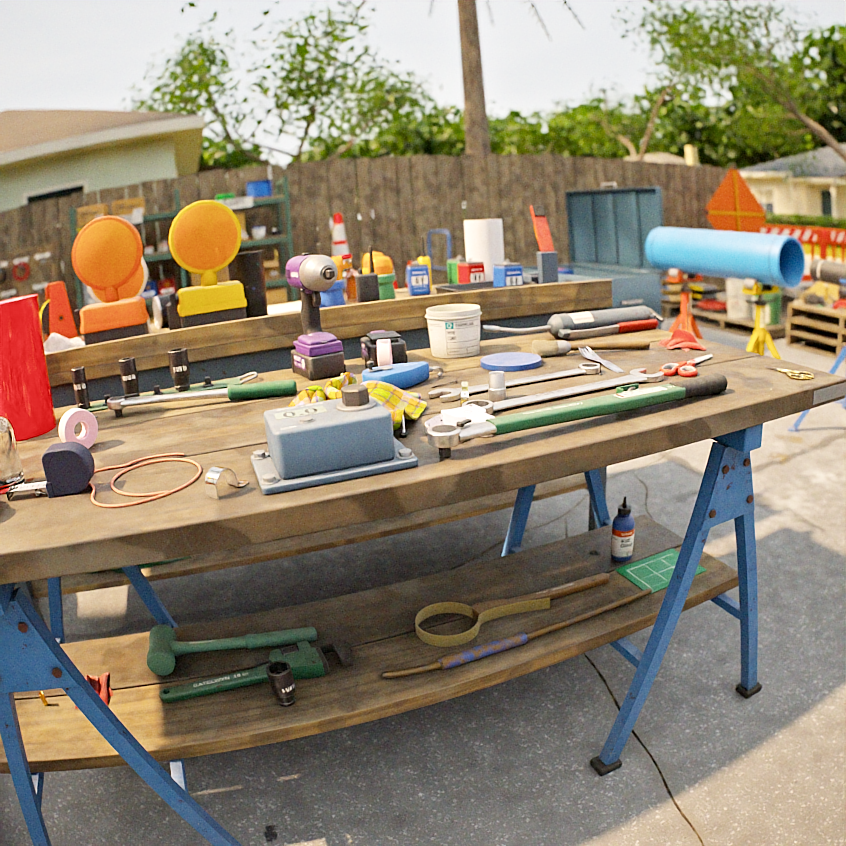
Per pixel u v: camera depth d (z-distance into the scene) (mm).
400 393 1078
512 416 891
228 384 1327
